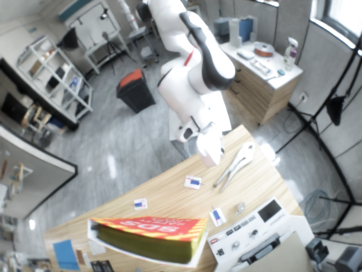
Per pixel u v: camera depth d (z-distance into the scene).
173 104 0.349
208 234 0.414
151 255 0.181
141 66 2.488
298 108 1.164
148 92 1.618
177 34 0.341
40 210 1.592
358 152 0.473
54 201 1.583
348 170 0.623
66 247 0.471
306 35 0.584
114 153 1.647
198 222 0.351
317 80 0.742
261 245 0.285
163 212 0.492
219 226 0.419
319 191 0.816
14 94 1.903
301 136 1.119
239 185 0.468
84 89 2.308
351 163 0.576
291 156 1.077
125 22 2.862
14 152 0.720
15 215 1.263
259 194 0.430
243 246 0.317
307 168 0.965
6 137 0.572
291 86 0.872
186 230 0.244
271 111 1.058
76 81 2.119
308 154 1.016
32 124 3.152
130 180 1.417
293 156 1.069
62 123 1.922
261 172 0.464
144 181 1.372
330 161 0.877
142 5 0.330
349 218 0.422
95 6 1.959
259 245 0.290
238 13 1.097
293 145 1.113
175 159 1.399
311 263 0.179
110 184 1.456
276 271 0.210
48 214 1.491
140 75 1.419
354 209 0.424
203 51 0.280
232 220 0.417
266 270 0.225
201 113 0.359
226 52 1.040
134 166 1.484
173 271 0.365
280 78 0.775
